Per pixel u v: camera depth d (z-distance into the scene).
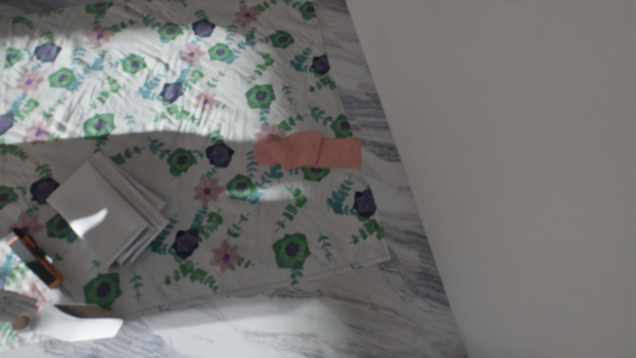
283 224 0.687
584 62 0.273
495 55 0.374
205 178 0.717
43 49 0.821
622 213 0.269
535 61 0.321
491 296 0.489
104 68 0.806
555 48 0.297
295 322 0.625
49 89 0.783
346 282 0.652
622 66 0.245
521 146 0.364
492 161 0.420
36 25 0.845
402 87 0.649
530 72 0.330
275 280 0.649
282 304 0.635
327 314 0.631
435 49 0.498
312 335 0.618
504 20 0.349
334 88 0.802
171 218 0.685
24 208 0.682
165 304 0.629
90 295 0.631
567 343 0.358
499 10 0.353
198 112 0.771
